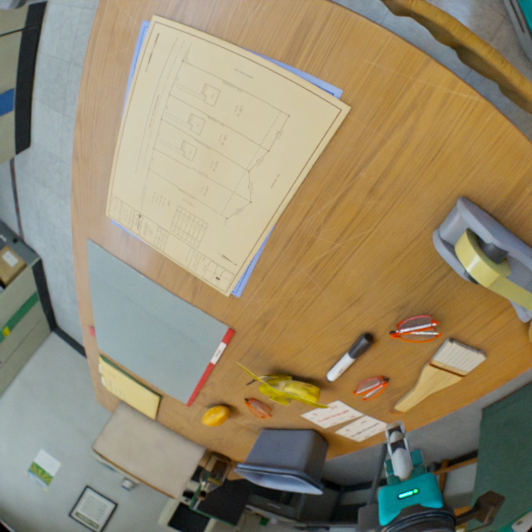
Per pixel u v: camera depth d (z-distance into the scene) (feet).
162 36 0.963
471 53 0.946
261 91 1.005
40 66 4.069
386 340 1.499
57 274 8.070
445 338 1.363
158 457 3.509
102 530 6.702
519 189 0.865
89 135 1.368
